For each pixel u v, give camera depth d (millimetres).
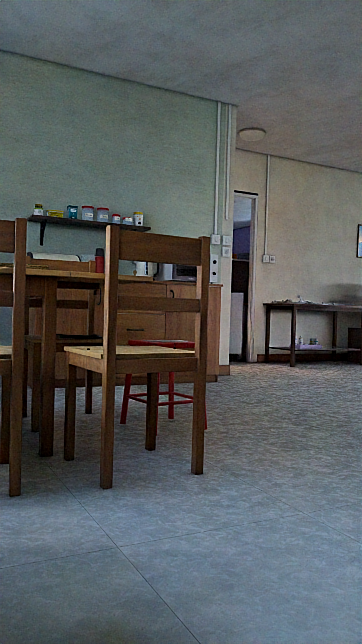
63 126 4411
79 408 3232
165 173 4839
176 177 4890
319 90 4742
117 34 3882
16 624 1011
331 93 4798
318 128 5702
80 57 4253
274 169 6739
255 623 1038
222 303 5154
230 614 1066
